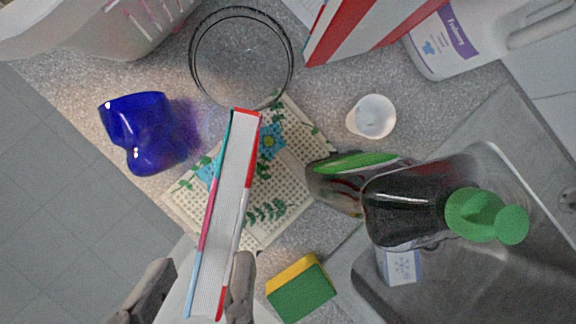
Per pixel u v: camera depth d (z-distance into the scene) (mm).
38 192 1143
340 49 324
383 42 357
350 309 400
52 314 1172
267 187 376
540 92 409
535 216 473
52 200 1152
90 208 1175
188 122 359
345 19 232
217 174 165
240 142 169
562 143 444
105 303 1201
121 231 1197
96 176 1173
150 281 123
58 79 335
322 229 392
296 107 377
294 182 381
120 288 1207
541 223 475
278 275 379
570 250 468
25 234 1143
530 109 434
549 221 456
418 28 353
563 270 523
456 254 618
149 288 119
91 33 226
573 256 474
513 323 541
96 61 340
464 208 131
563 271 525
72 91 338
